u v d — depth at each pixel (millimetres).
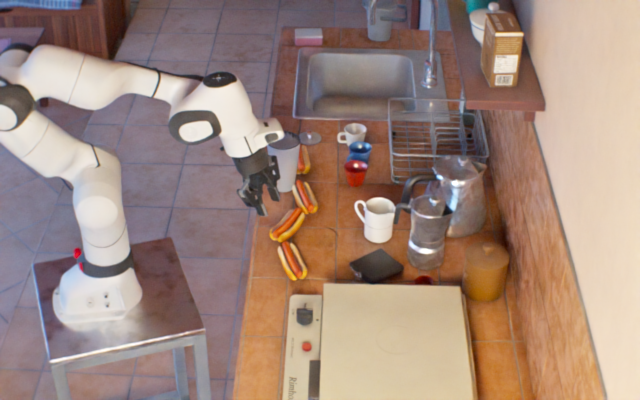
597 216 1634
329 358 2060
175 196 4169
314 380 2008
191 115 2072
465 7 2442
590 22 1695
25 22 5403
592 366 1595
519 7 2389
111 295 2387
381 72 3329
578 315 1706
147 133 4568
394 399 1968
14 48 2081
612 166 1548
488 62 2112
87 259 2362
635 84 1427
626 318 1445
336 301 2205
